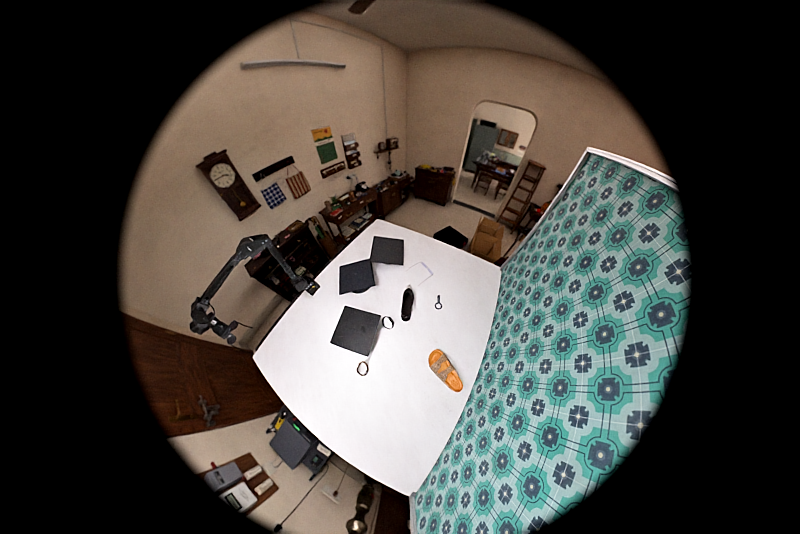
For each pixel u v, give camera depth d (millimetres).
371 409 556
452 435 464
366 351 647
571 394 166
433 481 306
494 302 879
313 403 545
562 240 410
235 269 1070
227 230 870
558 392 200
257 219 1116
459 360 691
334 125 1255
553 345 295
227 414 452
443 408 556
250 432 496
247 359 1147
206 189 560
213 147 448
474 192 3784
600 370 132
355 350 648
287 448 498
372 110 1505
